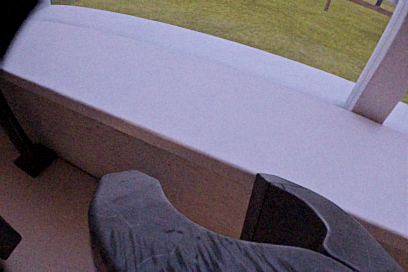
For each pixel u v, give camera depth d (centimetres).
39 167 43.5
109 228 5.5
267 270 5.2
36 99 33.2
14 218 36.8
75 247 36.0
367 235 7.4
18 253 33.1
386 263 6.1
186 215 40.3
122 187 8.2
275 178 12.6
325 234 7.4
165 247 5.2
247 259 5.4
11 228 19.8
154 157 30.2
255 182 13.9
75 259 34.8
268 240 11.5
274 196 11.0
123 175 9.7
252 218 13.4
